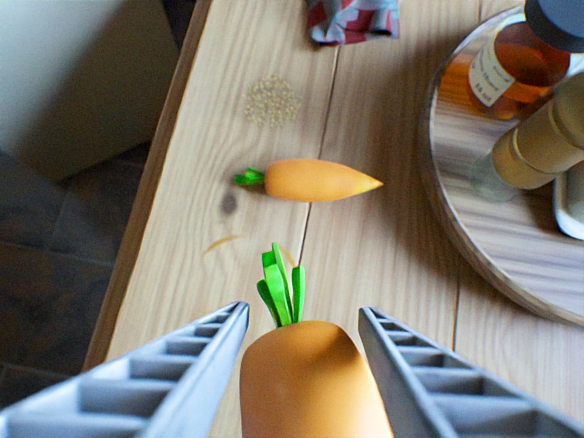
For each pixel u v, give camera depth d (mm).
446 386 75
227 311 121
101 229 1148
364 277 384
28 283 1102
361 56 449
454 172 372
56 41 756
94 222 1153
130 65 900
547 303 332
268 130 421
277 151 415
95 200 1170
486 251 353
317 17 445
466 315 378
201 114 424
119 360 76
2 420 54
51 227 1145
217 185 404
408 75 444
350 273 384
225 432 345
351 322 372
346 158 416
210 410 79
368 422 96
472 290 384
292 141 419
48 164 1067
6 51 724
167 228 390
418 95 438
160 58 927
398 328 108
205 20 489
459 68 402
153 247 385
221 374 88
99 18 758
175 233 389
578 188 349
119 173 1195
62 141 1014
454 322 377
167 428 54
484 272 350
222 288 377
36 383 1037
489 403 63
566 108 245
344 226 397
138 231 418
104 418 55
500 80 339
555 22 278
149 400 66
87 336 1071
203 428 73
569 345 373
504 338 373
